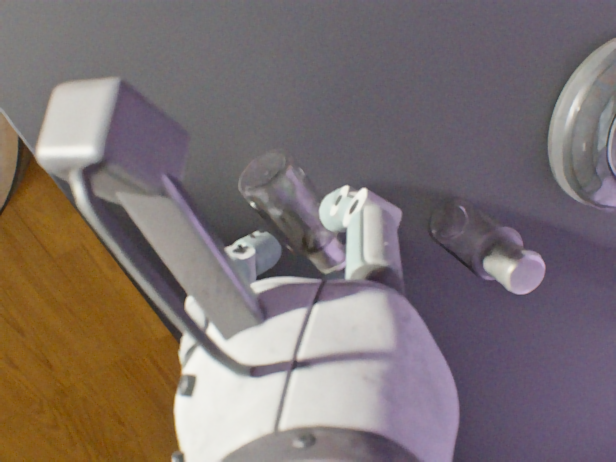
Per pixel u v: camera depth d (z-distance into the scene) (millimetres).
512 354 366
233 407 111
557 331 369
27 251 988
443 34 265
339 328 121
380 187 288
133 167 100
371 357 116
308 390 108
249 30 240
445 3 259
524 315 355
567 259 345
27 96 226
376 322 124
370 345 119
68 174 102
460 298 334
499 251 253
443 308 333
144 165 103
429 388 120
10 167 735
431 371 125
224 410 112
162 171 108
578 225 337
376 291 132
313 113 263
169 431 1233
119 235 90
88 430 1173
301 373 111
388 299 131
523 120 296
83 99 98
